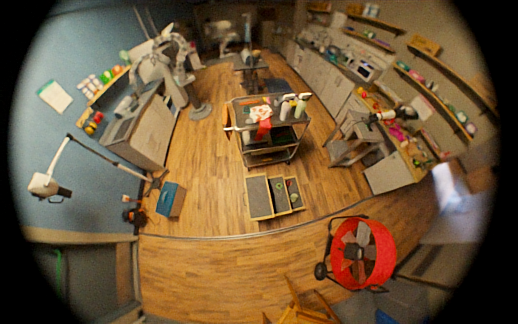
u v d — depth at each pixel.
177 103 2.228
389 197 1.205
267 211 0.895
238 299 0.773
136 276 0.759
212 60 4.052
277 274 0.927
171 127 1.914
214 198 1.419
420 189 1.130
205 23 4.423
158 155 1.490
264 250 1.085
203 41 5.117
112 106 0.994
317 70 2.048
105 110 0.890
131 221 1.013
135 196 1.258
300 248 1.066
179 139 1.946
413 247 0.702
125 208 1.031
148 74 1.510
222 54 4.124
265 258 1.035
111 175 0.938
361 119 1.024
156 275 0.832
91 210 0.577
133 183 1.278
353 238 0.826
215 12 4.036
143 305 0.545
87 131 0.633
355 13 0.943
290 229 1.194
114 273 0.553
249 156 1.568
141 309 0.493
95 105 0.740
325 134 1.877
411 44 0.495
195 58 3.244
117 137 0.907
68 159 0.435
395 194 1.206
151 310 0.534
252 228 1.224
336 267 0.764
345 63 1.597
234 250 1.091
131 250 0.944
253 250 1.089
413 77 0.630
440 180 1.077
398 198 1.162
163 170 1.634
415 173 0.643
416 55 0.545
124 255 0.807
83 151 0.606
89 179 0.639
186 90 1.739
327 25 1.756
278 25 3.326
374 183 1.202
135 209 1.079
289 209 1.034
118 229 0.824
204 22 4.363
